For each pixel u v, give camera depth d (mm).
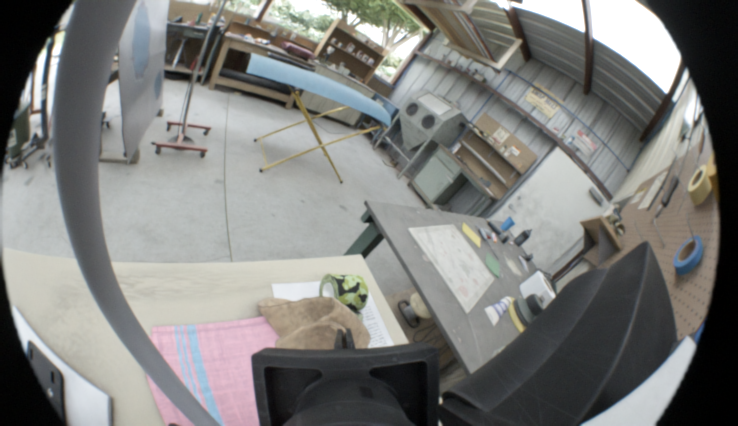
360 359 97
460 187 3300
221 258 1082
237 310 229
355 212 2175
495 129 2848
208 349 170
